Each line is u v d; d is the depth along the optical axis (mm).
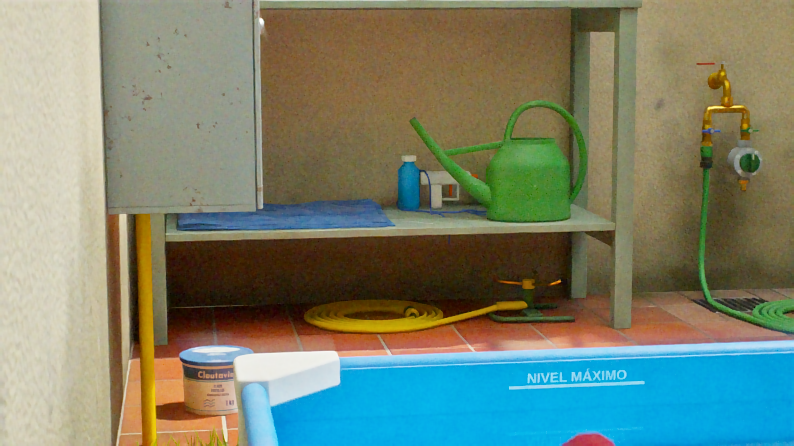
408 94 3897
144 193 2480
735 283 4114
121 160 2466
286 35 3826
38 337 1308
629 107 3519
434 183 3820
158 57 2451
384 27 3862
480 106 3931
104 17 2429
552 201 3567
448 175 3817
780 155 4080
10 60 1148
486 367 2025
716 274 4102
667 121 4016
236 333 3558
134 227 3803
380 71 3877
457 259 3982
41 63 1399
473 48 3906
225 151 2491
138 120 2461
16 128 1176
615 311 3587
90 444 1952
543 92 3952
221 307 3884
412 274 3969
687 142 4034
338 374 1989
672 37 3985
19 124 1199
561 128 3974
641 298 3991
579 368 2045
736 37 4012
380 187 3921
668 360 2064
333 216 3611
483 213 3703
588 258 4038
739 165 3939
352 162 3900
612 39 3960
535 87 3947
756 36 4020
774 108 4058
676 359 2066
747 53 4023
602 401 2058
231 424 2753
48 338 1401
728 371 2080
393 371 2005
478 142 3945
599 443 735
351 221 3542
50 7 1512
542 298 3995
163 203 2487
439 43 3890
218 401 2808
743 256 4106
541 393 2042
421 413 2020
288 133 3863
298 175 3883
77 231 1807
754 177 4078
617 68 3513
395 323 3591
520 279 4017
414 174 3800
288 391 1904
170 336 3527
